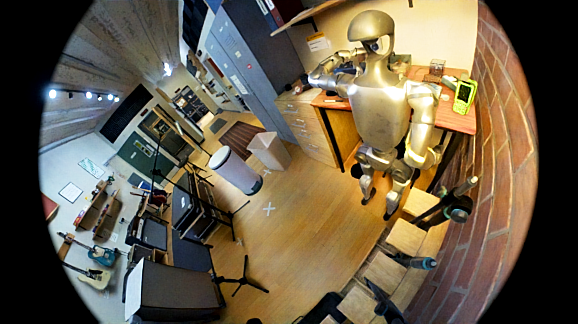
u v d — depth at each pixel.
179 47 3.548
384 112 0.374
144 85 3.084
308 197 1.502
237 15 0.833
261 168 2.204
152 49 2.356
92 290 0.576
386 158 0.568
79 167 1.471
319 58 1.199
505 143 0.142
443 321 0.101
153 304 0.554
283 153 1.828
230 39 1.038
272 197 1.734
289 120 1.387
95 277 0.694
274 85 1.272
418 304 0.217
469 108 0.340
